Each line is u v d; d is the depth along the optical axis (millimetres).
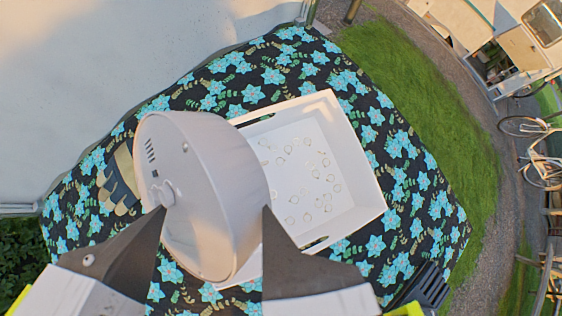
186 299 274
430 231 372
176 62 371
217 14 348
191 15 302
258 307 289
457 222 387
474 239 1112
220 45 447
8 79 95
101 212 297
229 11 355
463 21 1607
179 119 81
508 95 1575
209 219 79
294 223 349
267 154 384
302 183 374
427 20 2086
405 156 426
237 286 299
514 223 1223
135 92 349
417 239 363
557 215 1233
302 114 381
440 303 275
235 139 100
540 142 1962
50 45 131
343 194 376
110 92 295
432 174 422
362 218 274
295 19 496
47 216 255
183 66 399
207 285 292
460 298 925
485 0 1161
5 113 114
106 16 170
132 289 52
